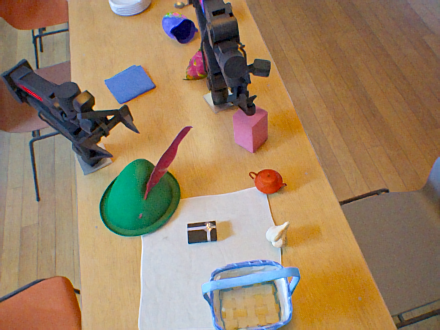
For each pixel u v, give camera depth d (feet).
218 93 4.630
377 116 7.604
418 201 4.979
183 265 3.759
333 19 9.224
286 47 8.835
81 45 5.621
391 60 8.373
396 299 4.357
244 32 5.501
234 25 3.446
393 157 7.083
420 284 4.432
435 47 8.480
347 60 8.472
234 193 4.135
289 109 4.695
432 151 7.088
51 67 6.848
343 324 3.375
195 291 3.618
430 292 4.377
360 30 8.950
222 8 3.503
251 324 3.402
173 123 4.716
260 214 3.982
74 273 6.378
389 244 4.710
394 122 7.497
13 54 9.432
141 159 3.920
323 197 4.036
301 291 3.550
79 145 3.372
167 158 3.788
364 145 7.269
